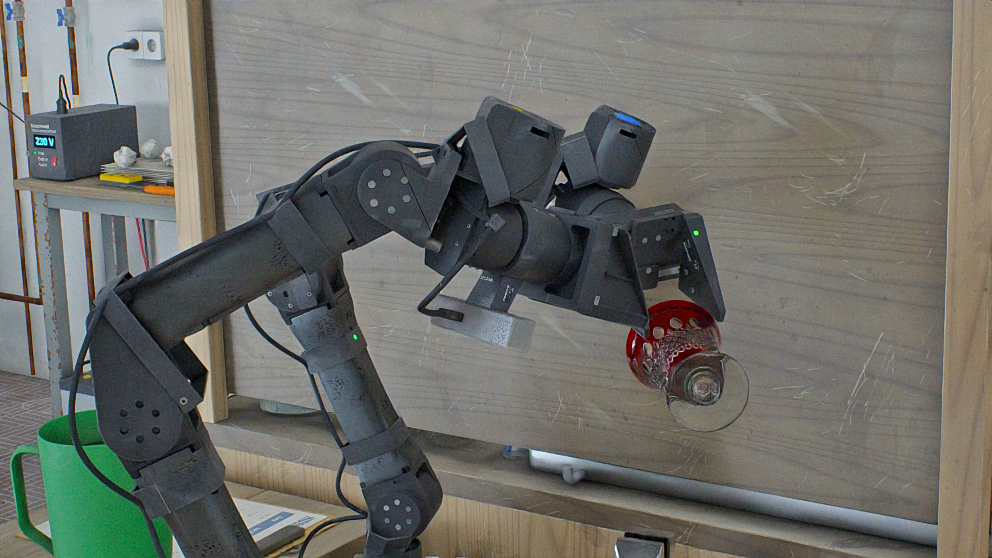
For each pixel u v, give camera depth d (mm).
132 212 4840
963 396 1677
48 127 4946
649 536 1778
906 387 1742
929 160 1681
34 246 5776
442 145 1319
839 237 1752
